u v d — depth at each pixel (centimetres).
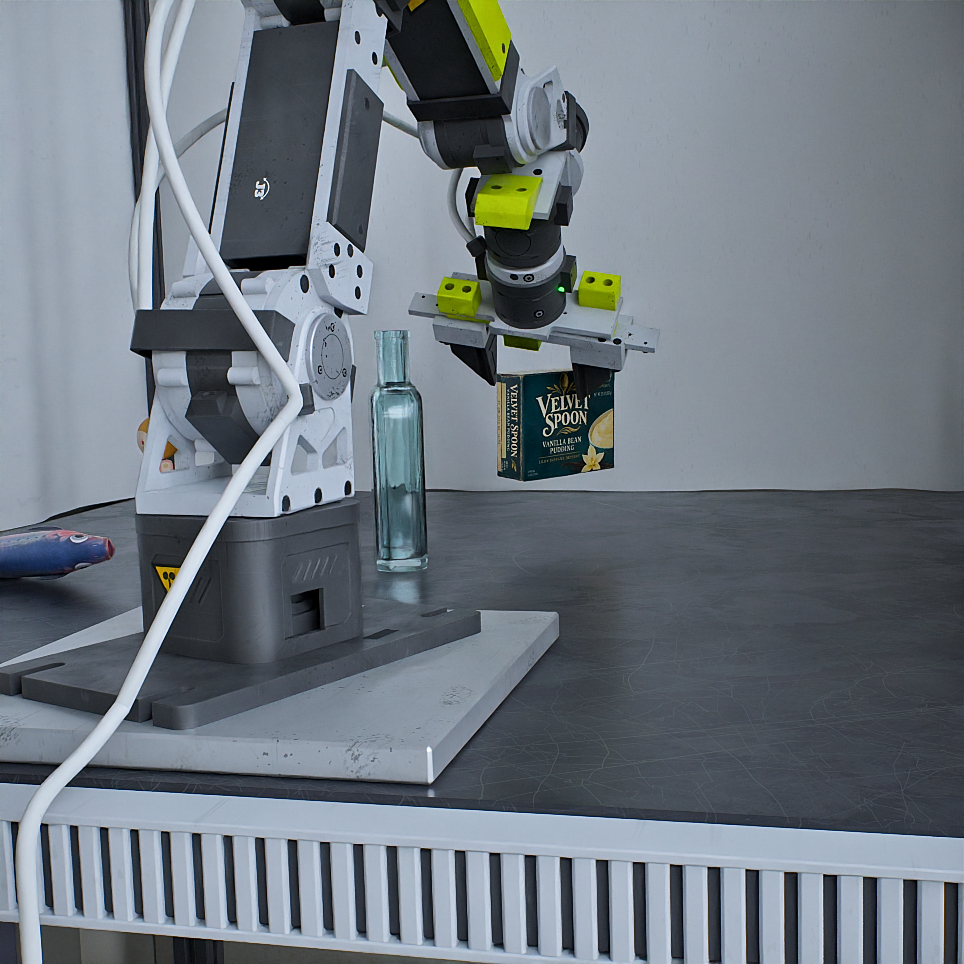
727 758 54.2
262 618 61.5
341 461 67.3
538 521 123.0
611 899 46.2
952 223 132.8
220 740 53.8
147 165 64.8
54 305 138.2
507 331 106.4
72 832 51.3
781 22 135.8
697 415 141.7
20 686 61.5
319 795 51.7
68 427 141.6
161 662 62.4
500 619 74.2
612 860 46.0
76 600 91.8
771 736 56.9
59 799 52.6
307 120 67.9
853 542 106.0
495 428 146.8
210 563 61.9
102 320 147.3
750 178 138.5
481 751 56.0
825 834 46.6
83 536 96.5
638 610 83.0
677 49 137.9
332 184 66.7
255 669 60.5
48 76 137.2
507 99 88.0
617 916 46.2
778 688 64.3
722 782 51.4
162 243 155.2
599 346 106.3
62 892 51.4
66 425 141.0
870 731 57.2
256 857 49.6
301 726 55.0
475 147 91.3
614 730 58.4
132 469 151.6
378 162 146.4
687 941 45.7
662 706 61.9
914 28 132.9
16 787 54.2
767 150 137.8
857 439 138.8
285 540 62.1
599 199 141.2
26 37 132.7
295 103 68.5
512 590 90.6
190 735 54.2
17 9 130.6
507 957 47.2
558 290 104.2
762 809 48.4
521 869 46.9
